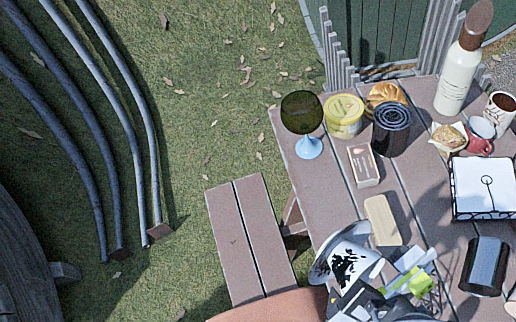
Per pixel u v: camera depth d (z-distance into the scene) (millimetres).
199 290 1553
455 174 809
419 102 908
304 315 1047
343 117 801
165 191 1654
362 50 1678
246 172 1671
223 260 1127
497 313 792
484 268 707
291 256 1501
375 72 1815
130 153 1709
